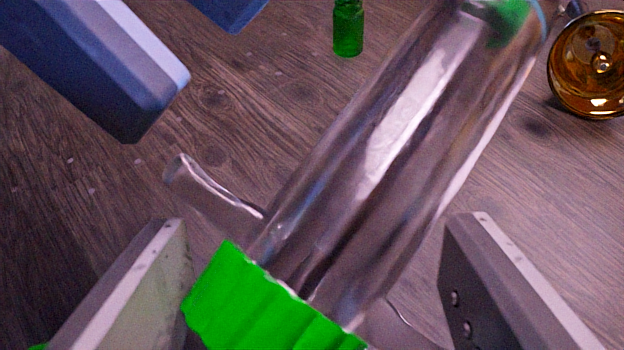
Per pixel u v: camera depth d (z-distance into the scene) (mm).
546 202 227
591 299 189
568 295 192
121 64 60
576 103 272
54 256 217
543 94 284
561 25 342
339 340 75
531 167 243
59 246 221
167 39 343
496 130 263
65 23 56
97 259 216
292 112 280
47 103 301
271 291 74
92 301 62
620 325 179
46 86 315
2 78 328
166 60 64
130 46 61
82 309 59
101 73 60
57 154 266
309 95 290
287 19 352
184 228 94
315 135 266
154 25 360
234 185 244
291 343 73
